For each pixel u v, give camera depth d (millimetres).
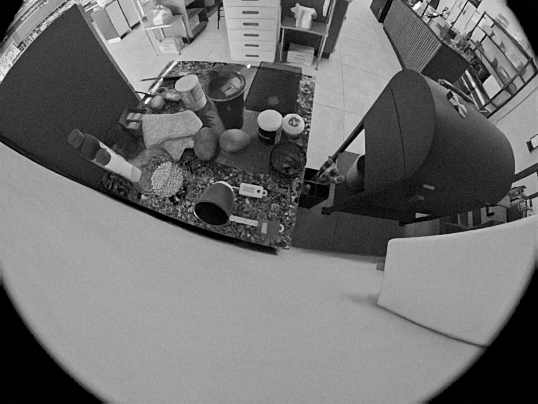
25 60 125
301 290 155
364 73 1977
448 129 370
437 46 1223
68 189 207
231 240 572
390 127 641
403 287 90
